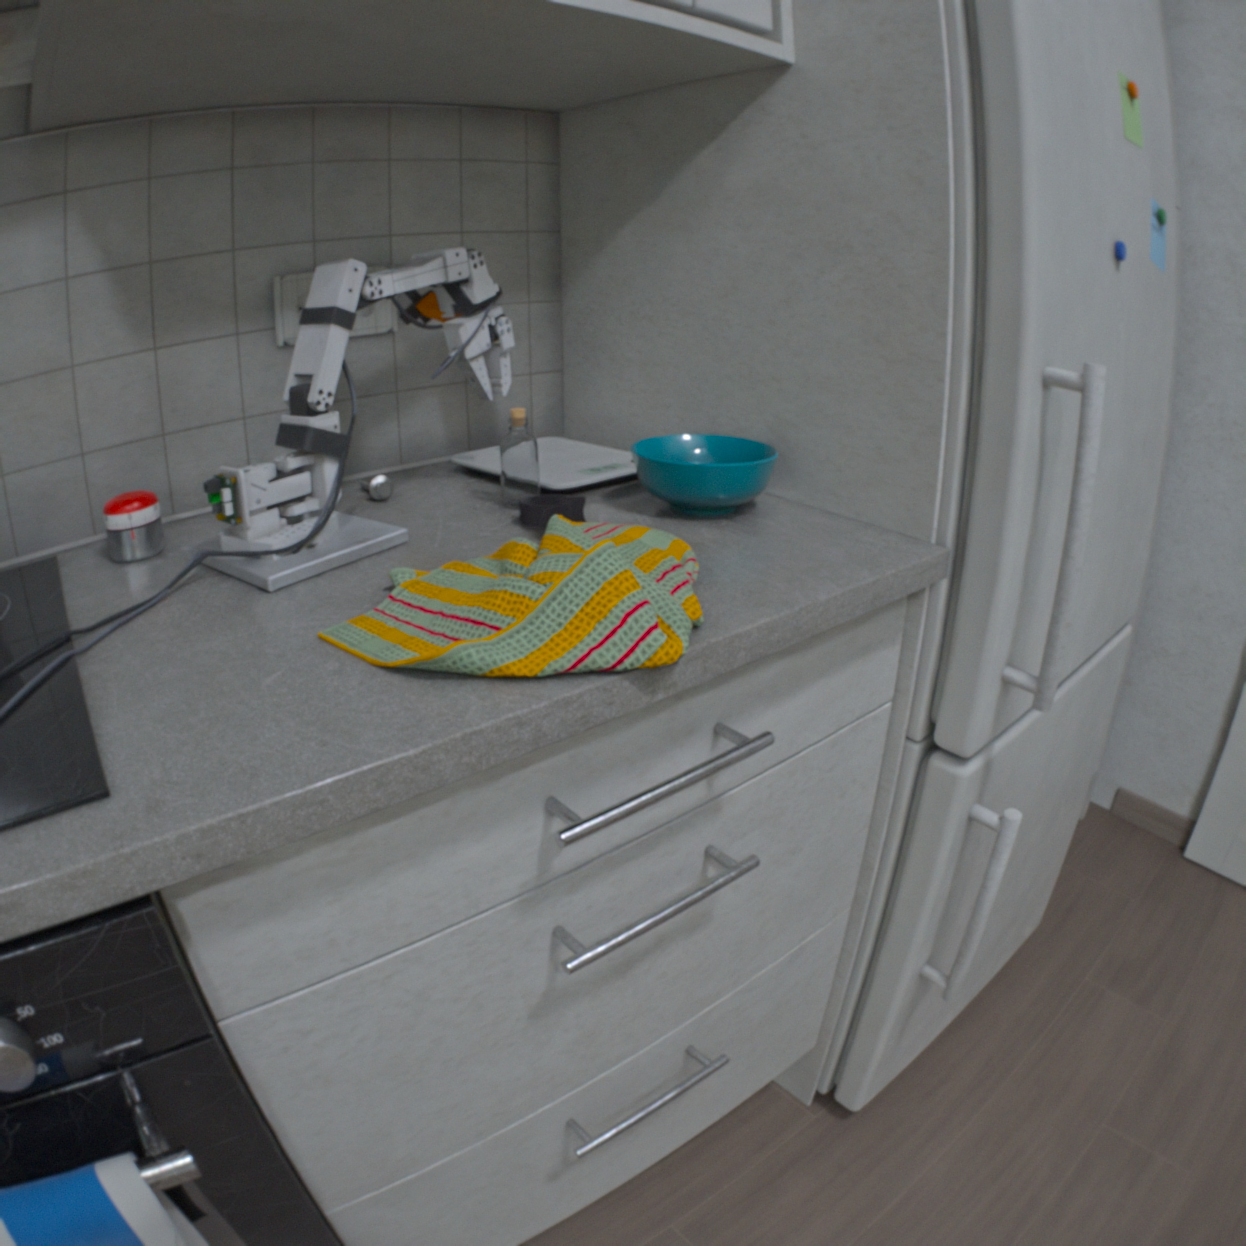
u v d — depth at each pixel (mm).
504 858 564
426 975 554
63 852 341
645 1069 790
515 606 551
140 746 436
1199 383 1342
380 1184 600
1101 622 987
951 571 771
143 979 371
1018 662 801
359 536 745
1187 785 1565
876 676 803
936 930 926
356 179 870
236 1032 465
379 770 431
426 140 903
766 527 797
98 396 773
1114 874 1541
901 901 906
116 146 677
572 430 1168
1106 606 983
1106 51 623
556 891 609
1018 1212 862
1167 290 885
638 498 892
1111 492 874
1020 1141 985
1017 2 497
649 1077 802
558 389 1154
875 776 874
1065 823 1211
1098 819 1730
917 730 839
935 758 831
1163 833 1624
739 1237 908
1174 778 1593
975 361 687
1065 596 697
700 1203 969
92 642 561
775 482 901
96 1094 364
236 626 595
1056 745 1007
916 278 686
